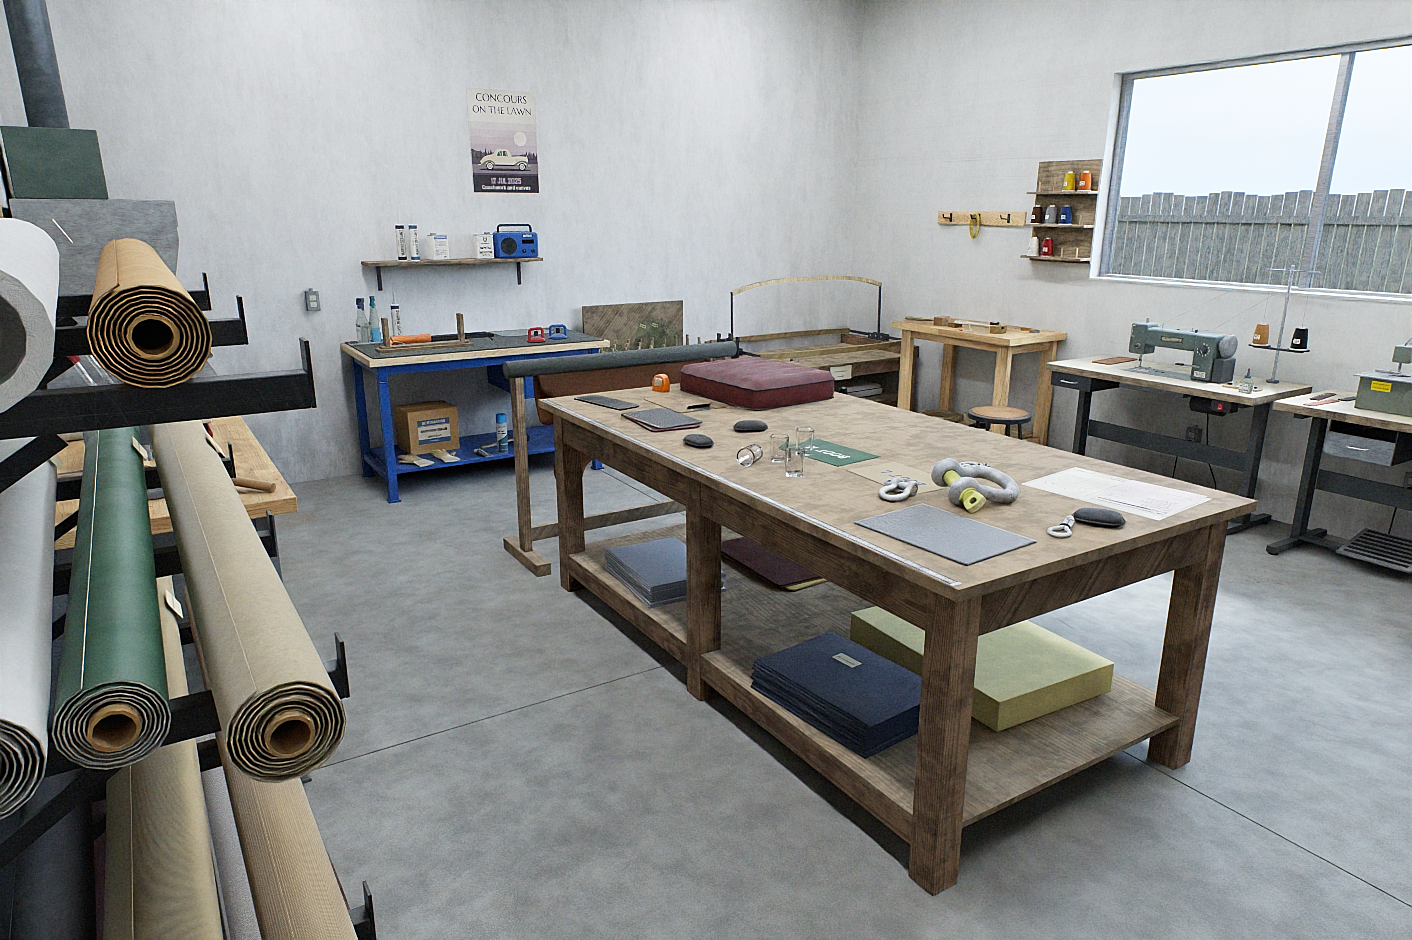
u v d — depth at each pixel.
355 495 5.510
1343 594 4.165
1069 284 5.992
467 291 6.041
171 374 0.954
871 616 3.269
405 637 3.727
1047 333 6.007
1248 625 3.856
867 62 7.222
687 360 4.716
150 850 1.183
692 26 6.450
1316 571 4.420
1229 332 5.185
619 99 6.290
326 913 1.113
